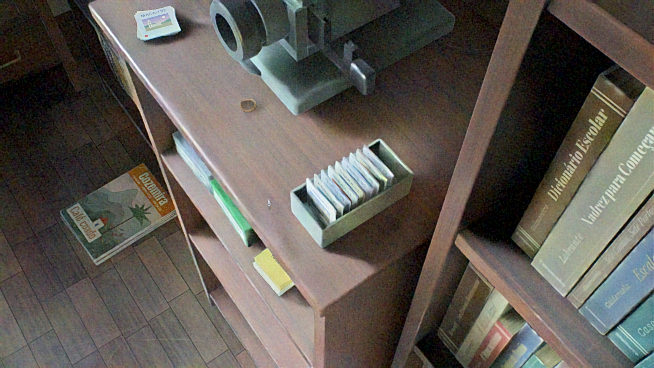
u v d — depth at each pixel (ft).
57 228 6.194
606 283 1.598
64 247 6.085
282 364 4.118
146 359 5.517
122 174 6.540
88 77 7.240
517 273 1.821
